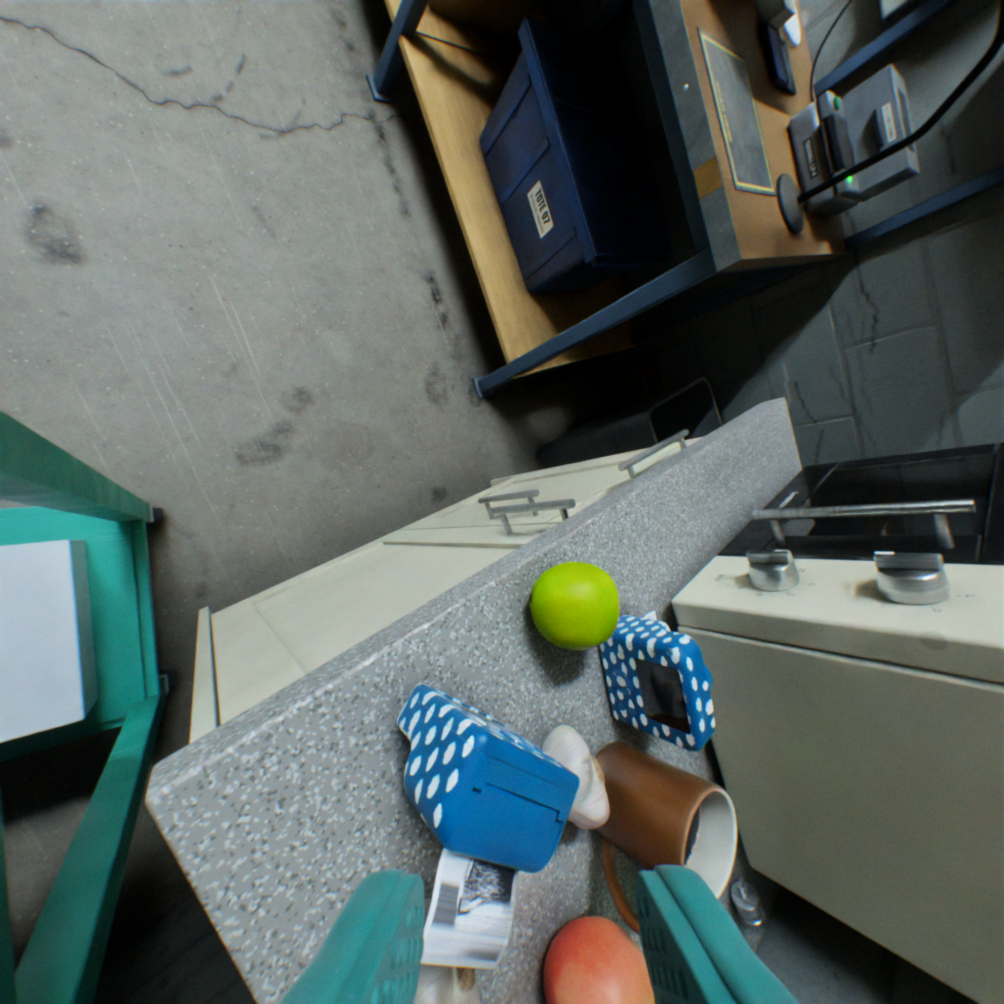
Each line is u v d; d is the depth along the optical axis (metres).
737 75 0.773
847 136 0.905
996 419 1.065
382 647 0.274
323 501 1.113
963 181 0.973
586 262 1.107
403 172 1.338
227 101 1.055
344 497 1.146
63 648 0.589
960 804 0.302
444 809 0.194
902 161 0.866
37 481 0.263
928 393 1.139
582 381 1.768
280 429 1.066
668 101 0.759
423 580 0.569
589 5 1.413
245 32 1.093
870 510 0.390
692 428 1.448
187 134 0.998
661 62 0.746
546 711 0.346
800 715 0.371
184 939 0.797
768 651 0.372
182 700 0.908
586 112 1.106
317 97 1.192
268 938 0.221
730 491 0.567
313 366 1.126
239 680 0.421
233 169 1.050
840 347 1.244
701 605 0.410
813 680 0.351
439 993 0.222
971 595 0.300
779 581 0.382
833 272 1.195
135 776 0.479
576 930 0.313
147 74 0.961
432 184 1.400
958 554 0.348
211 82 1.037
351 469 1.164
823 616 0.333
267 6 1.131
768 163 0.831
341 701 0.252
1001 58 0.881
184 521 0.935
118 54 0.933
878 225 1.067
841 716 0.344
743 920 0.473
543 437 1.608
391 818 0.264
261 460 1.035
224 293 1.017
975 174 0.957
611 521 0.414
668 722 0.339
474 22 1.287
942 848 0.322
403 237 1.319
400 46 1.158
